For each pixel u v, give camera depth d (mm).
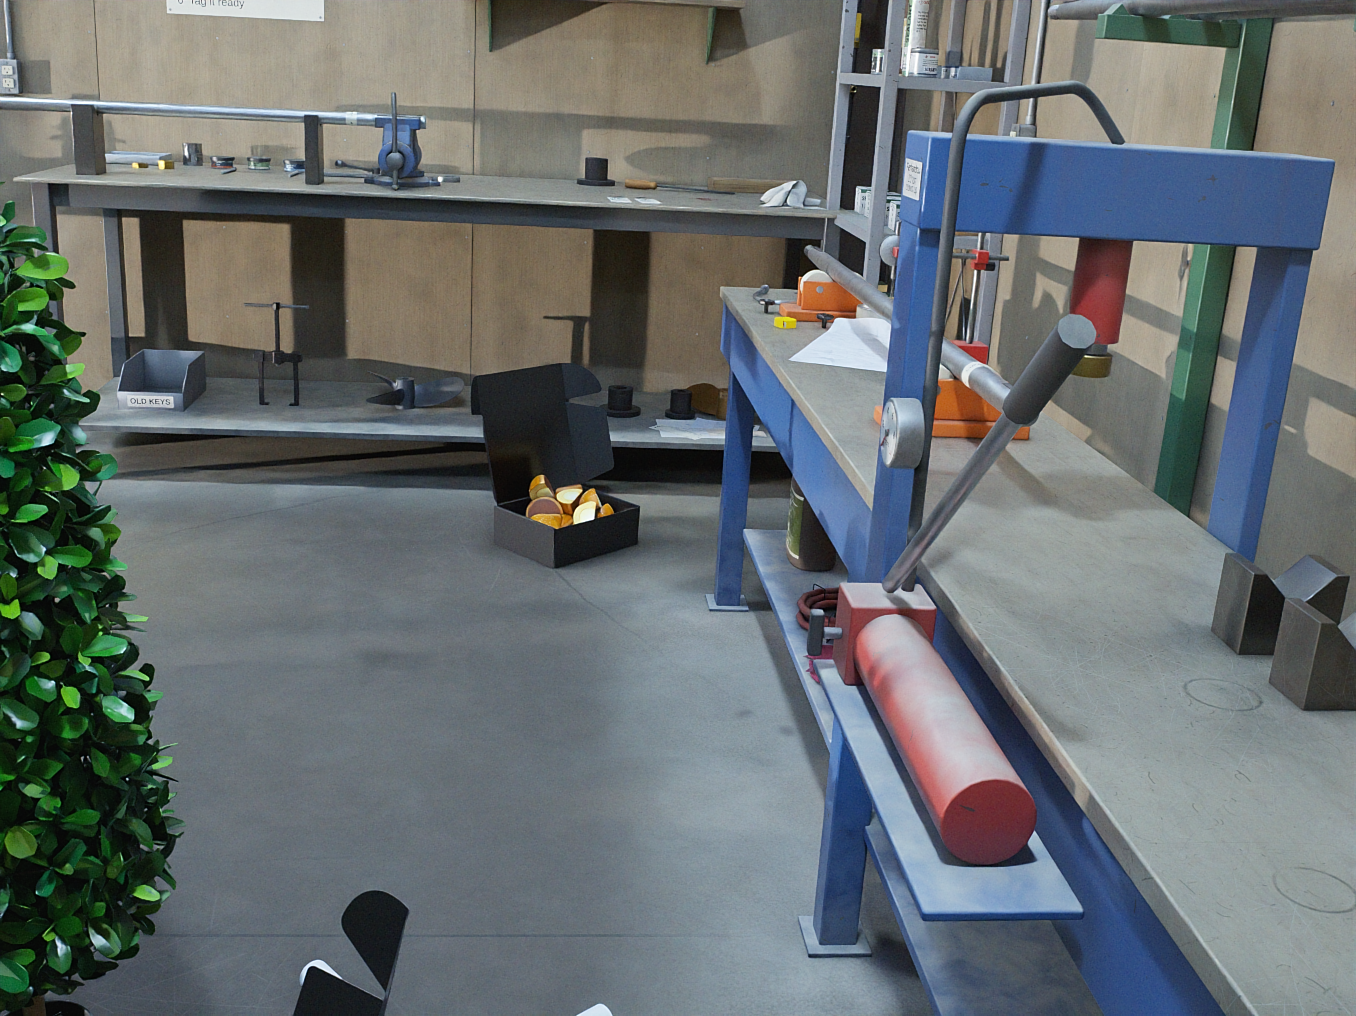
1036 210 1491
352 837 2370
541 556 3692
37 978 1503
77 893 1527
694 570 3720
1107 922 1051
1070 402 3173
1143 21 2297
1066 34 3248
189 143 4432
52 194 3903
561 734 2777
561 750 2713
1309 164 1501
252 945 2069
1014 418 1051
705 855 2380
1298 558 2197
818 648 1450
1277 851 992
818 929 2145
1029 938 1825
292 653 3071
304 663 3025
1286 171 1501
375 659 3066
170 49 4464
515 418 3848
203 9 4434
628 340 4891
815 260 3141
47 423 1399
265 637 3145
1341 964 864
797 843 2434
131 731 1522
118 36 4438
